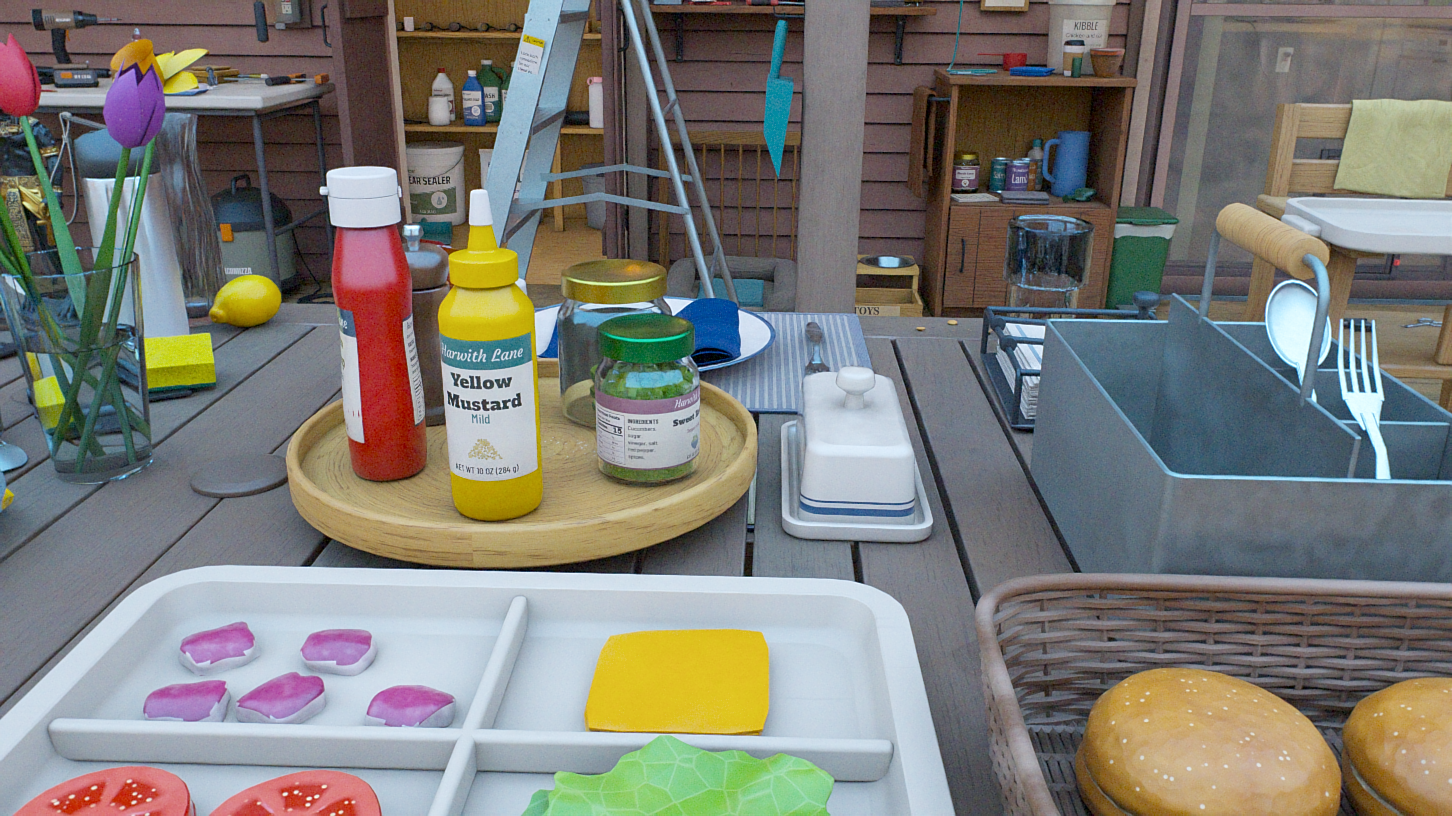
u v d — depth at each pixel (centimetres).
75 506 76.8
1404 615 52.5
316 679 54.6
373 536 64.9
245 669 57.3
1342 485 53.4
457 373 64.2
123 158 72.1
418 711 52.3
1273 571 55.1
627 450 71.1
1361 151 179.9
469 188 551.5
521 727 53.1
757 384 99.6
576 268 81.7
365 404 70.3
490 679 53.4
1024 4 387.8
